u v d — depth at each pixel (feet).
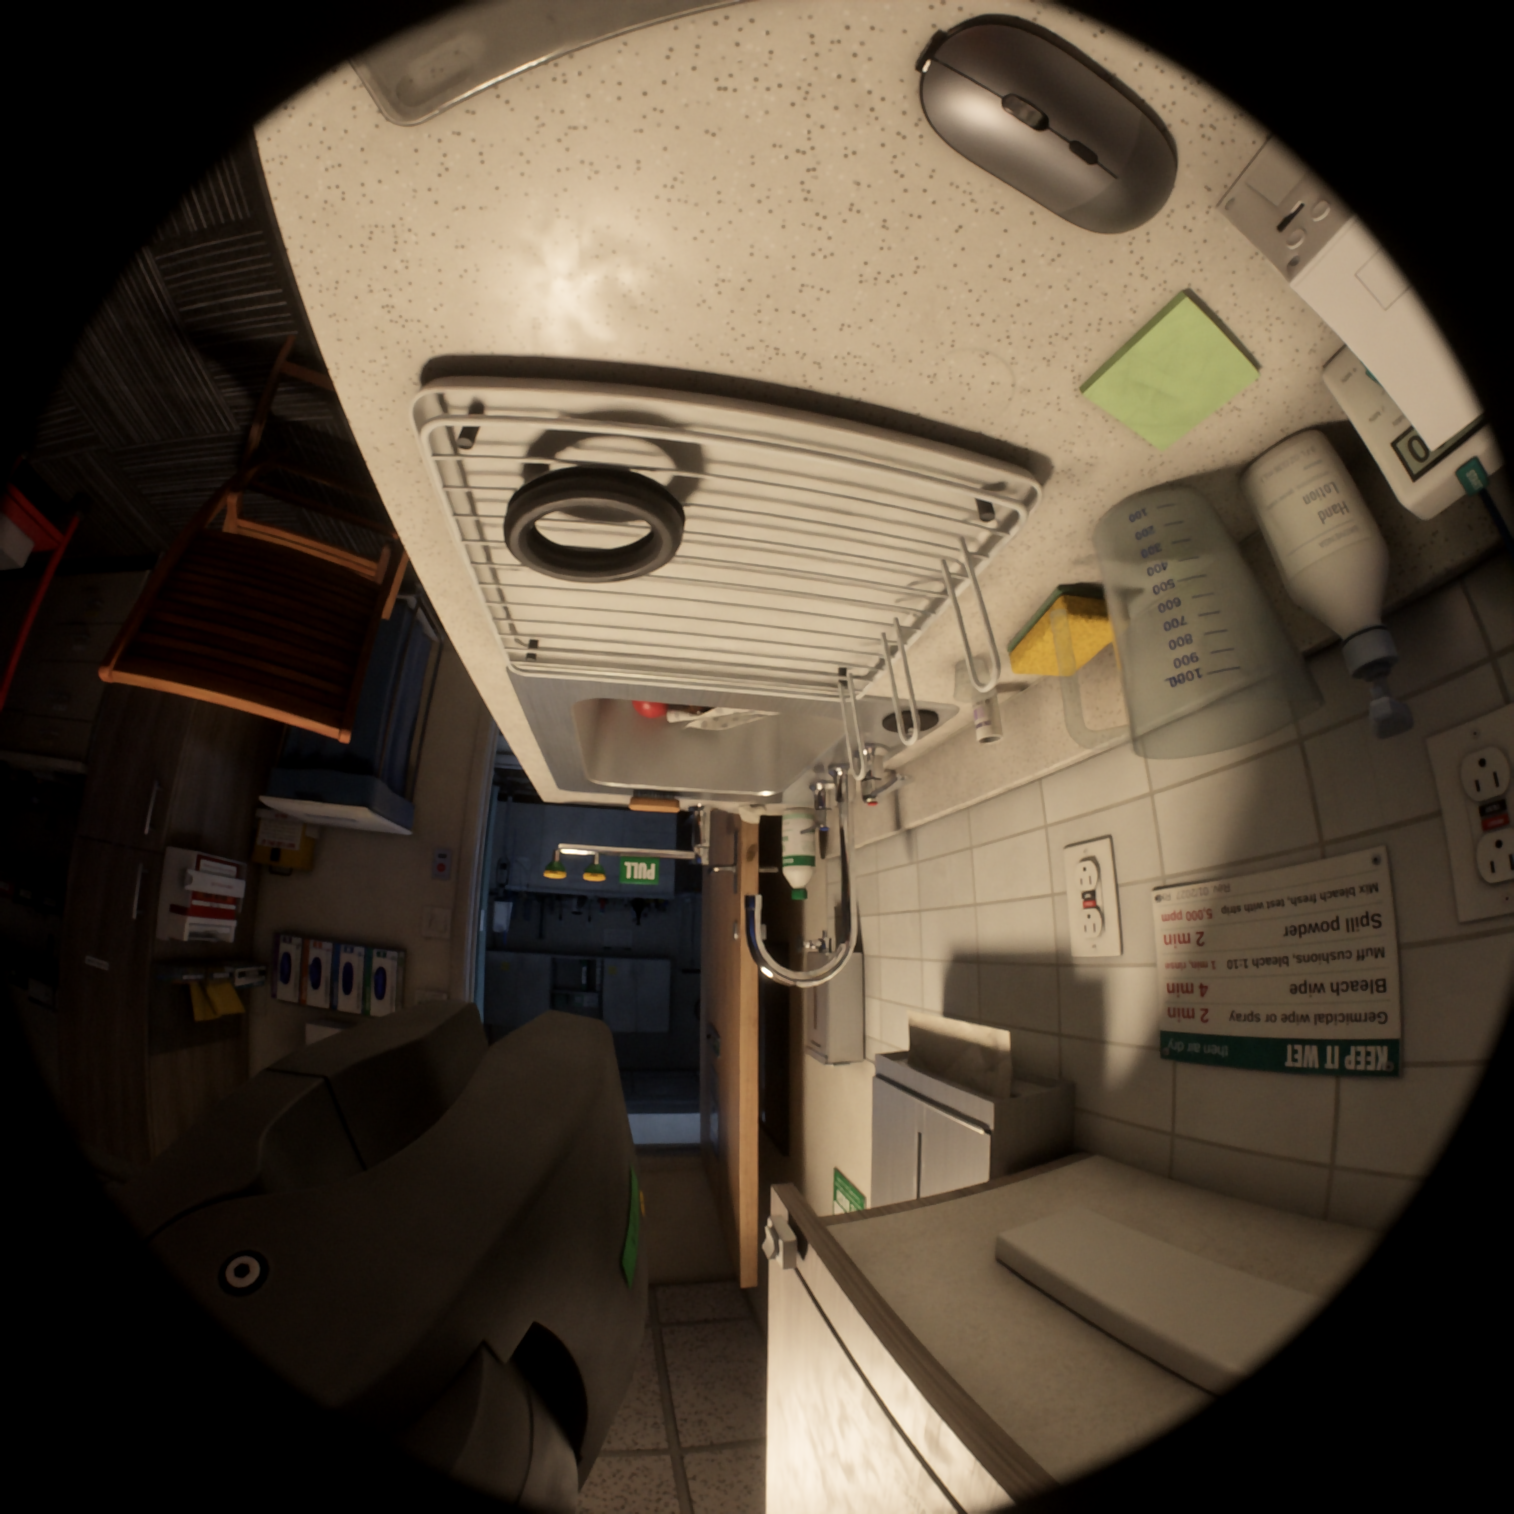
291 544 3.339
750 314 0.711
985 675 1.895
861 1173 2.951
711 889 6.014
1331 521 0.693
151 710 4.136
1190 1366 0.407
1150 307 0.607
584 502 0.888
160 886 3.769
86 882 3.413
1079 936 1.659
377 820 5.214
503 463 0.962
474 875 6.424
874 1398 0.550
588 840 16.455
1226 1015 1.074
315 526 4.906
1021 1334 0.647
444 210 0.497
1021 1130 1.467
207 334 2.514
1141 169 0.374
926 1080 1.872
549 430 0.897
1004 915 2.087
